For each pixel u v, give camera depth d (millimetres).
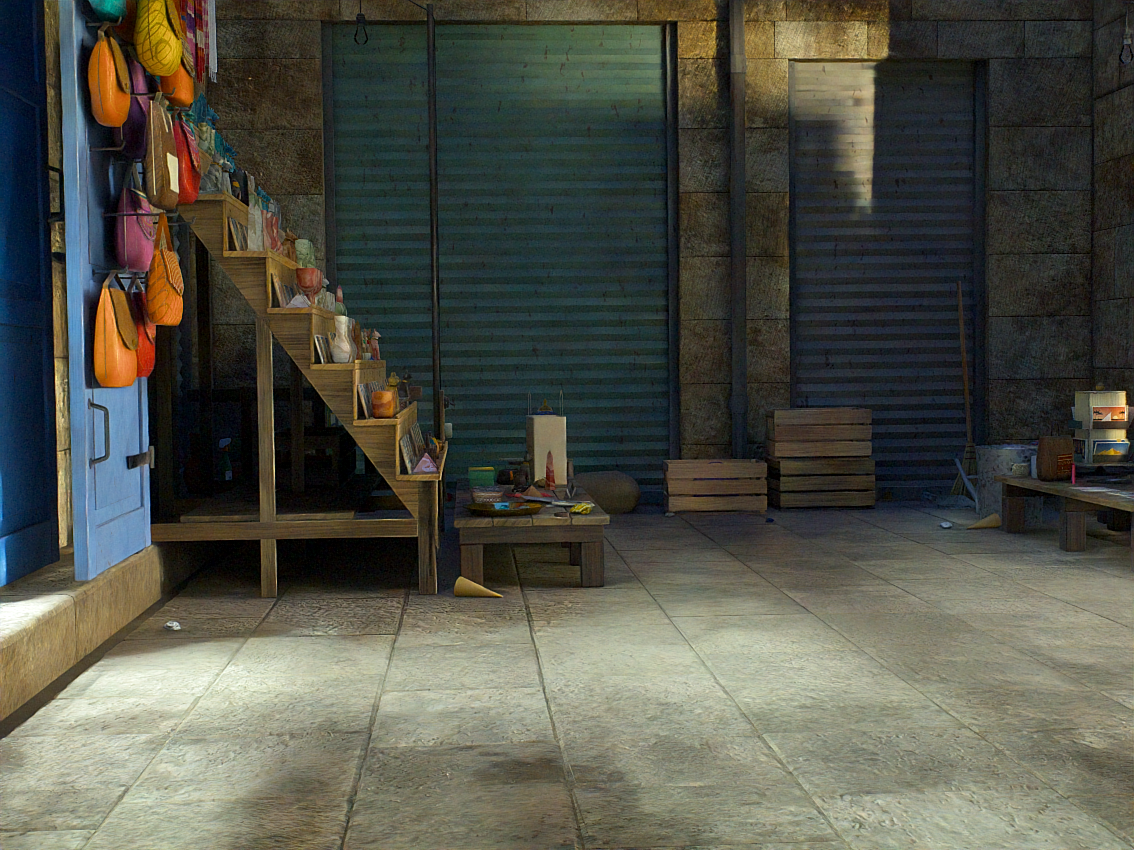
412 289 8524
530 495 6104
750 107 8478
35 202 4577
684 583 5560
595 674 3963
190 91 4726
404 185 8500
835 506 8236
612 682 3863
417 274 8523
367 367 5936
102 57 4174
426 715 3530
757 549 6509
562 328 8595
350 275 8499
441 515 6327
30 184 4514
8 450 4264
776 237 8518
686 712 3527
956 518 7658
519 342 8585
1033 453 7257
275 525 5313
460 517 5470
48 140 5136
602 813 2751
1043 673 3917
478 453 8582
